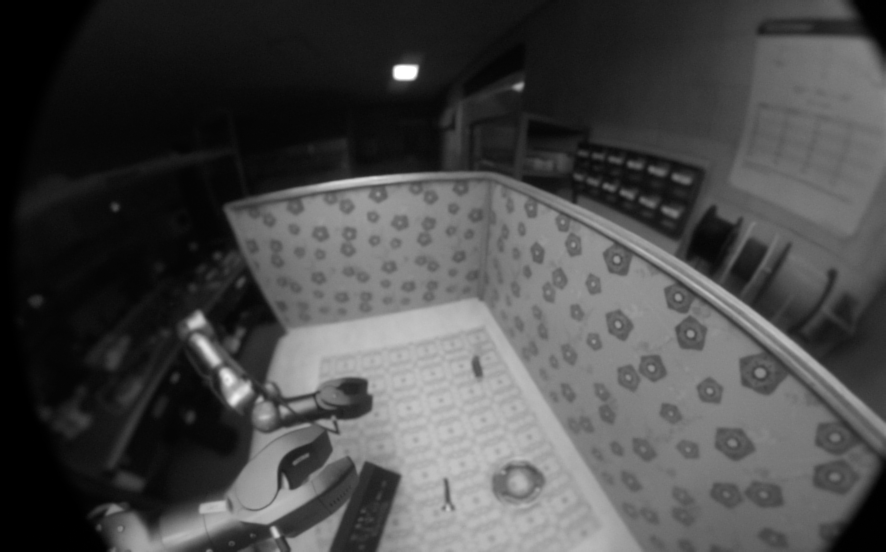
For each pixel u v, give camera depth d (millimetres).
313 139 4798
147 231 1443
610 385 392
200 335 242
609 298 394
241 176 1475
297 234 652
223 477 518
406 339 873
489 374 748
